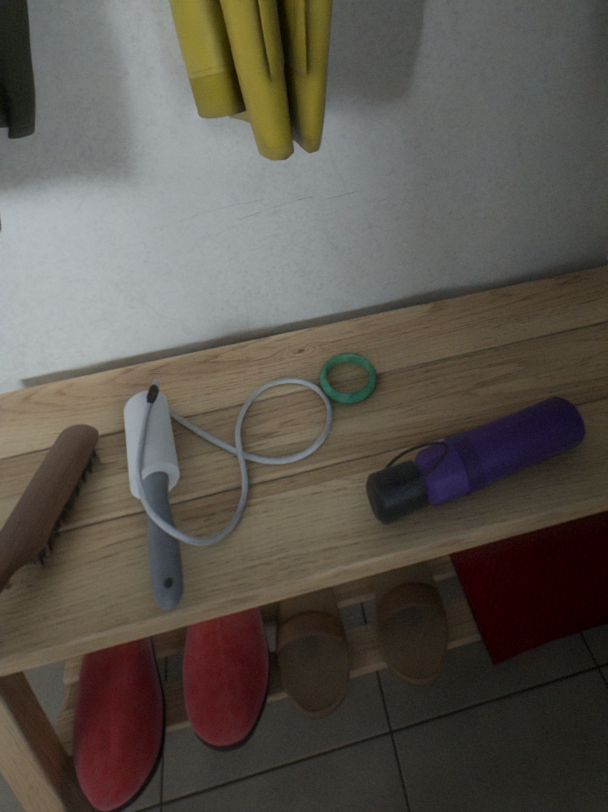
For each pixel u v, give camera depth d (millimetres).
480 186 829
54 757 631
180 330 826
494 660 714
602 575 783
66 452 645
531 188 848
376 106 751
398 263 854
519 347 763
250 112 541
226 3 490
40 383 815
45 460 640
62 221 729
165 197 743
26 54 584
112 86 677
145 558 570
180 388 753
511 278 906
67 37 647
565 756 719
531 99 791
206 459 659
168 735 770
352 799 702
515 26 745
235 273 807
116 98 684
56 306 773
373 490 567
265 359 784
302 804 702
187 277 795
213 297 815
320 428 682
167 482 609
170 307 808
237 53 511
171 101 697
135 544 582
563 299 834
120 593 544
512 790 697
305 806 701
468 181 822
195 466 653
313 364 769
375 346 787
